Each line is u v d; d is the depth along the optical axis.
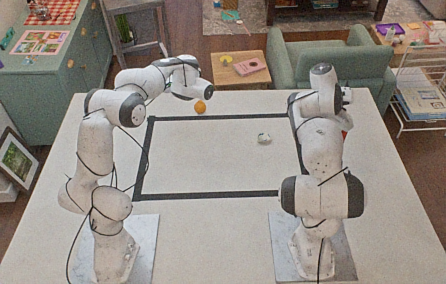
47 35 2.614
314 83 1.234
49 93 2.475
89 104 1.205
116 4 2.995
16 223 2.495
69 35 2.616
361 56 2.404
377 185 1.728
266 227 1.578
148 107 2.127
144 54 3.880
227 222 1.597
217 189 1.719
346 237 1.532
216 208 1.646
